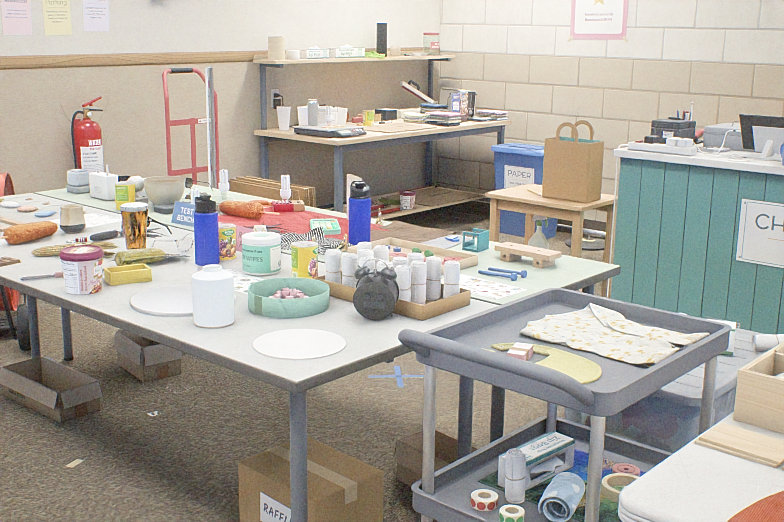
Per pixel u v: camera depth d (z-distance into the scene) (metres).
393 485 3.179
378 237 3.340
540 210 4.997
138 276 2.744
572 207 4.834
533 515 2.033
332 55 6.514
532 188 5.318
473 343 2.071
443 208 7.795
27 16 5.038
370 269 2.564
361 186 3.175
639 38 6.458
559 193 4.997
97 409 3.738
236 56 6.087
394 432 3.585
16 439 3.485
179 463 3.315
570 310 2.315
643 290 4.436
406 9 7.201
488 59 7.277
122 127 5.570
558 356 1.984
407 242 3.165
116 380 4.059
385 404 3.843
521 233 6.826
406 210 6.663
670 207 4.281
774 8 5.858
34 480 3.182
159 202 3.785
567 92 6.883
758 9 5.921
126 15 5.469
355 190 3.164
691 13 6.197
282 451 2.904
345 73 6.838
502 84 7.231
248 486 2.822
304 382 2.035
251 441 3.494
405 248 3.173
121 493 3.103
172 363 4.102
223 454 3.388
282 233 3.376
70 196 4.028
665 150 4.258
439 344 1.809
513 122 7.224
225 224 3.038
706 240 4.197
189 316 2.446
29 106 5.130
